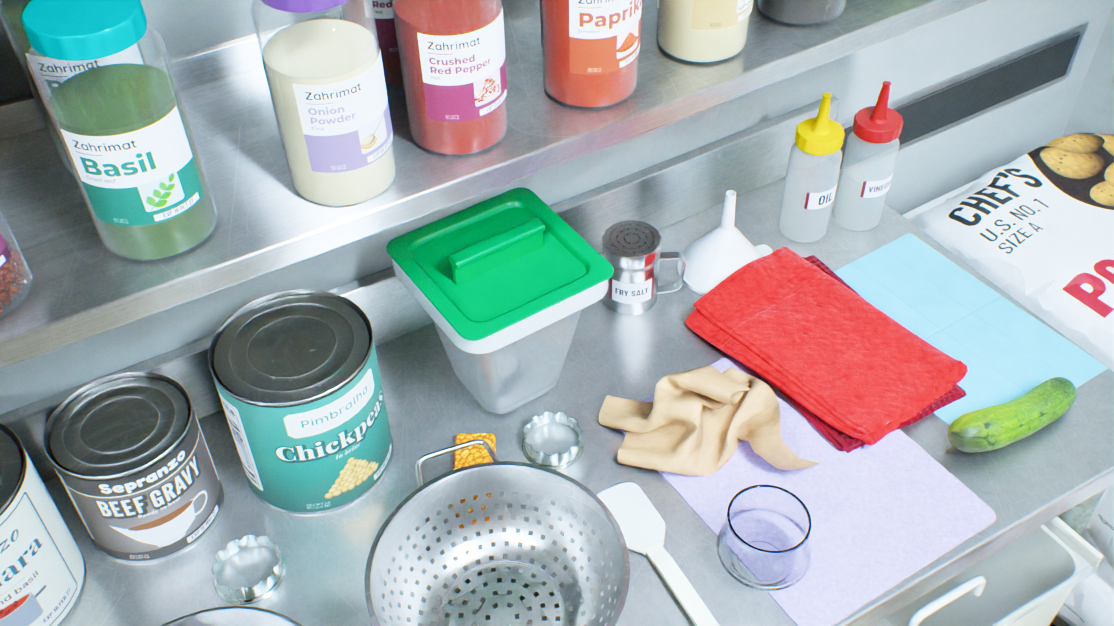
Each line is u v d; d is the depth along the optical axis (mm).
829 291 1387
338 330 1143
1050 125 1937
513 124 1007
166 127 815
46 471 1221
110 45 762
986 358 1345
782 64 1080
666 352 1357
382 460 1212
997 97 1785
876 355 1313
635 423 1237
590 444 1256
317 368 1104
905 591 1129
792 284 1401
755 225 1524
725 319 1361
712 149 1480
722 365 1337
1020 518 1185
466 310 1149
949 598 1289
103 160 808
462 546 1132
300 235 900
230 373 1102
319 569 1146
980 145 1860
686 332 1380
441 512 1119
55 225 910
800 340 1328
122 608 1120
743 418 1210
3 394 1161
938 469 1226
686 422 1202
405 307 1352
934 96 1694
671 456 1205
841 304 1372
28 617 1066
